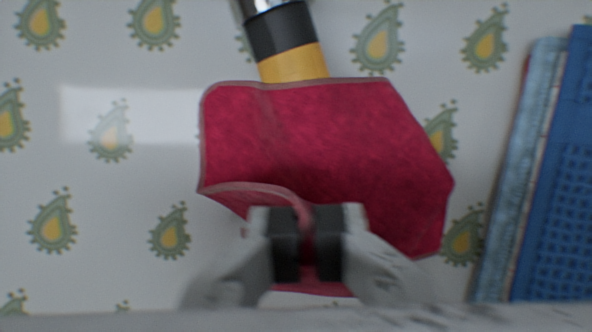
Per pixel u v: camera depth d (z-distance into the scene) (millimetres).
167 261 256
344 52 238
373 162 216
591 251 233
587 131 222
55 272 255
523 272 234
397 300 73
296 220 102
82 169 245
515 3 237
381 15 235
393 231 222
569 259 234
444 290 265
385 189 218
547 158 224
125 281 257
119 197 248
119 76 237
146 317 65
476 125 248
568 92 218
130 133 242
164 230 253
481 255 262
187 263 257
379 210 215
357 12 235
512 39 240
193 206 251
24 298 257
